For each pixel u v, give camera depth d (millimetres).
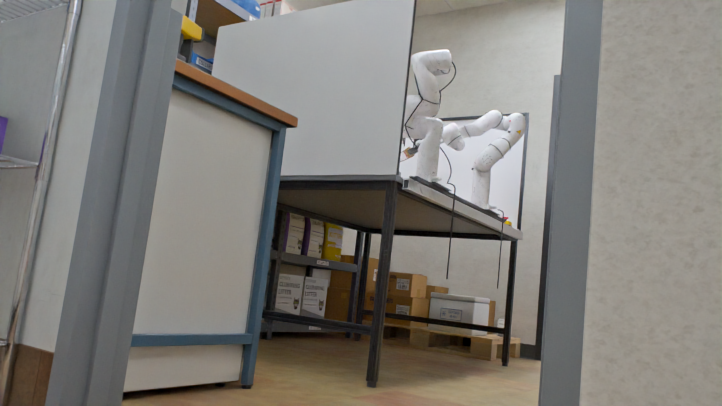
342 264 4068
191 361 1705
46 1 1486
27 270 1288
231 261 1832
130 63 1274
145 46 1294
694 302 397
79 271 1197
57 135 1351
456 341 4325
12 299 1332
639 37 446
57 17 1444
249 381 1859
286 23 2677
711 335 389
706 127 411
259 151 1928
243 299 1880
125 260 1256
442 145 3962
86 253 1198
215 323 1781
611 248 430
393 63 2329
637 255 420
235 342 1807
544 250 4209
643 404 402
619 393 411
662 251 412
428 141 2633
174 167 1638
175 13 1373
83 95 1323
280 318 2425
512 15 4671
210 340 1720
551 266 704
